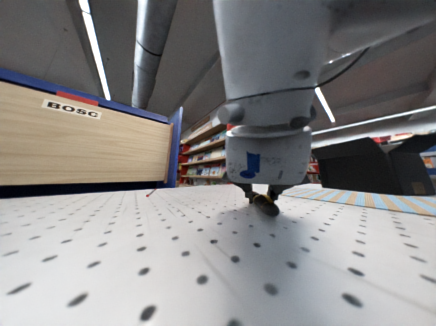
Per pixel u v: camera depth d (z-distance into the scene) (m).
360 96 2.899
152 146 0.667
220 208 0.191
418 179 0.327
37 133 0.429
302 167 0.128
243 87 0.083
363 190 0.373
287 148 0.114
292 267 0.074
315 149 0.498
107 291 0.055
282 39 0.061
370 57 1.804
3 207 0.191
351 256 0.080
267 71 0.071
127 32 1.609
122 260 0.075
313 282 0.061
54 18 1.312
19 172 0.393
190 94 2.555
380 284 0.060
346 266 0.071
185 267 0.070
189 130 3.209
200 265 0.072
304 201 0.244
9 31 1.604
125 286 0.058
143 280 0.061
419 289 0.057
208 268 0.069
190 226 0.125
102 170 0.521
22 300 0.051
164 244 0.093
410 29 0.072
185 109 3.147
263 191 0.384
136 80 1.816
